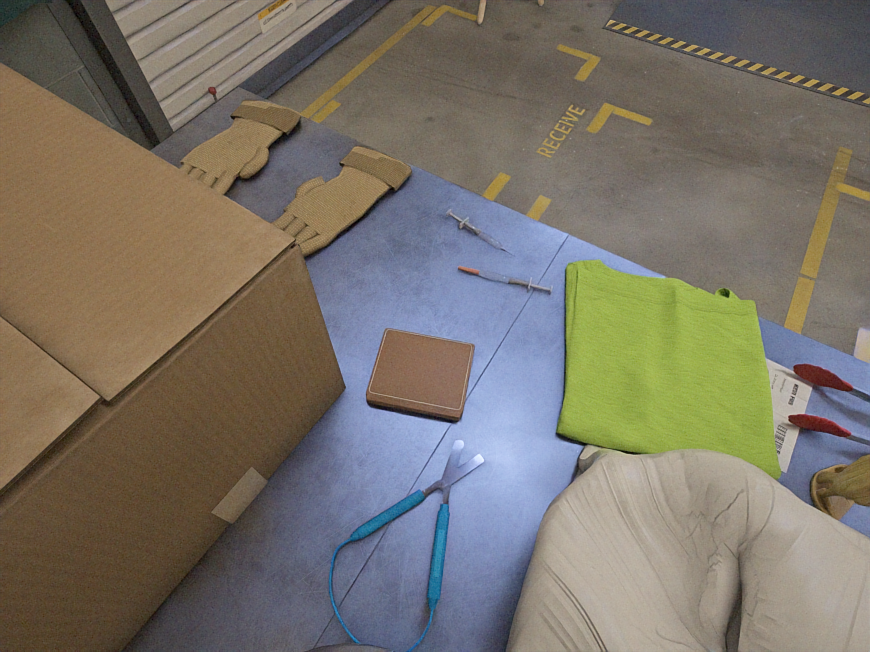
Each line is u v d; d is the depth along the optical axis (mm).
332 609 454
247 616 450
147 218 353
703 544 371
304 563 473
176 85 1856
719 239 1825
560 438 540
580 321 602
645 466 414
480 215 709
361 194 706
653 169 2014
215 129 794
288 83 2268
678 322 602
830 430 534
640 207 1904
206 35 1870
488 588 464
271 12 2072
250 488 482
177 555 430
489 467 522
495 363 586
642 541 397
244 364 366
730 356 585
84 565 334
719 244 1813
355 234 686
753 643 317
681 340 591
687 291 635
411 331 607
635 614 358
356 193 706
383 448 530
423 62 2373
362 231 689
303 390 472
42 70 1532
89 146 390
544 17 2591
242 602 456
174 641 441
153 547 392
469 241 683
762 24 2506
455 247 677
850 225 1868
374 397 547
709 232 1842
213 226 351
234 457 424
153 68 1755
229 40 1962
